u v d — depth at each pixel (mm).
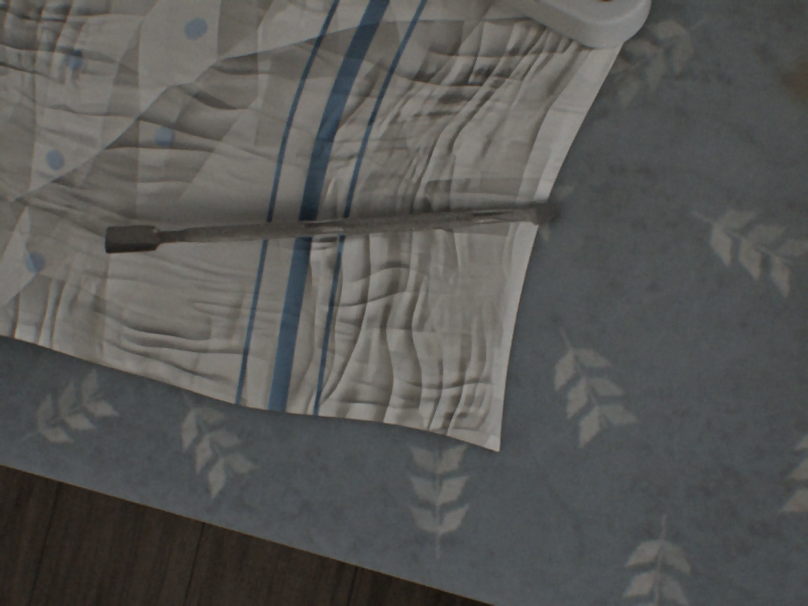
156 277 311
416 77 299
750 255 277
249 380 301
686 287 280
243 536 1256
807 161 276
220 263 307
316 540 298
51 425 317
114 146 317
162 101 315
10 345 322
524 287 289
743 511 272
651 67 286
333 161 302
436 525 289
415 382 291
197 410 307
